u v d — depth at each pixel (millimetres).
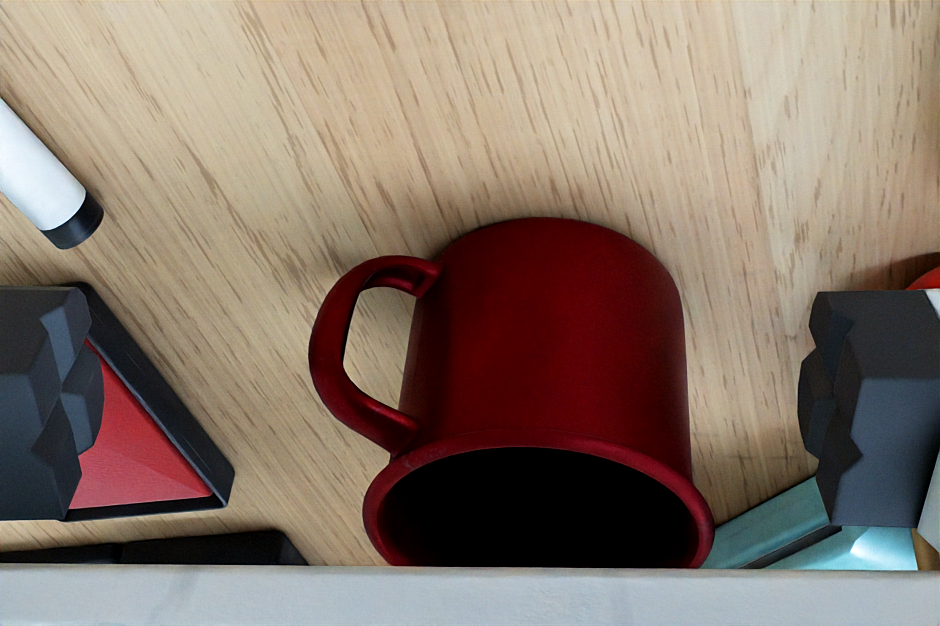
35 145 326
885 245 338
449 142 323
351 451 440
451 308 327
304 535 489
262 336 393
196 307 385
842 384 114
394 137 323
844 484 115
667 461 300
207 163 337
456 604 75
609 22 290
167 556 493
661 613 74
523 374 301
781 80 298
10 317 117
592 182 329
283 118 322
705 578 77
